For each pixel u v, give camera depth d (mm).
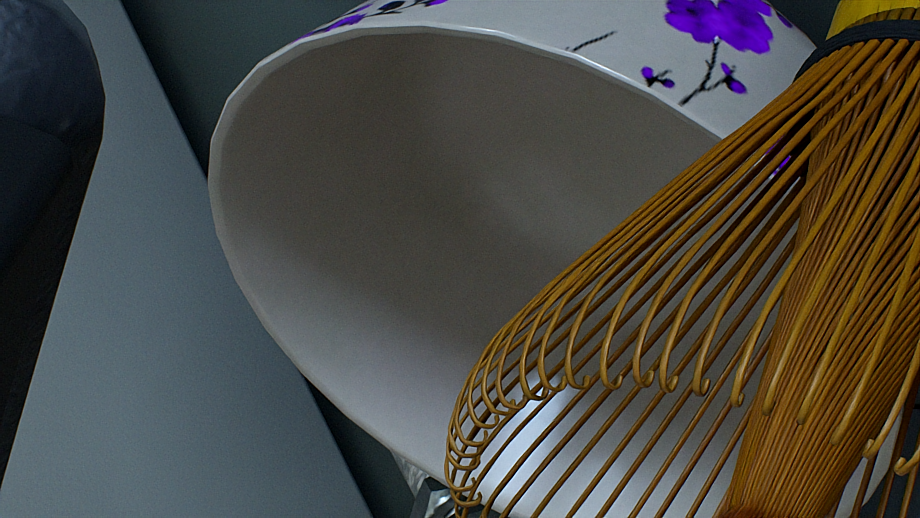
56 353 318
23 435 314
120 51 324
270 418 372
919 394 313
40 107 58
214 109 343
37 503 318
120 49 324
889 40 193
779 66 239
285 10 316
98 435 330
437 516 337
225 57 331
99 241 325
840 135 194
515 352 304
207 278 351
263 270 286
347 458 407
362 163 291
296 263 289
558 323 188
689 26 235
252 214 280
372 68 279
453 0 234
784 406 176
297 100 269
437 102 294
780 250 289
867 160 190
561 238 306
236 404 362
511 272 306
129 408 336
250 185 276
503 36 225
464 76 292
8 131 57
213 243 351
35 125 58
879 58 190
